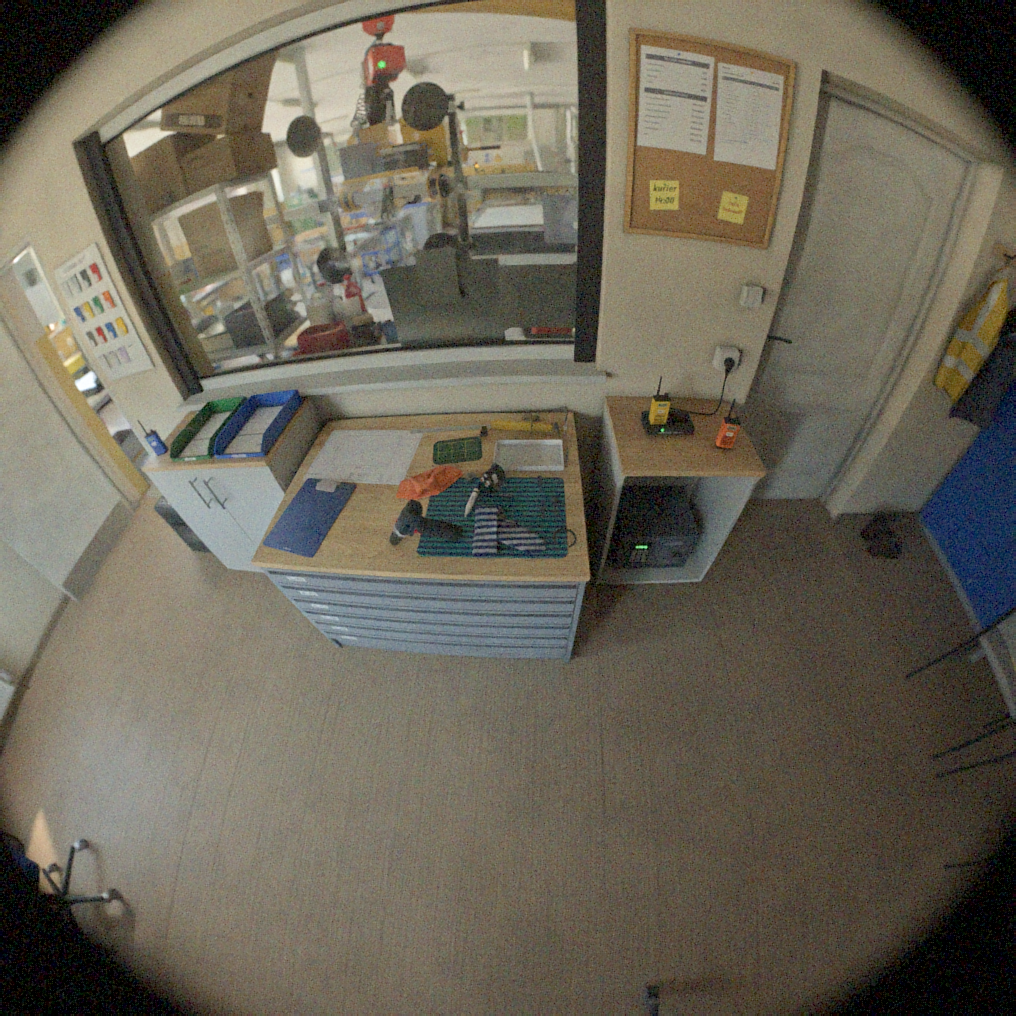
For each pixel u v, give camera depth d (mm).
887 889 663
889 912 592
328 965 730
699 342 1289
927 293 1055
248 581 1915
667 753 1270
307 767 1275
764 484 2012
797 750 1175
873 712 1191
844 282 1148
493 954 804
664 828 1075
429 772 1284
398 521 1060
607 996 662
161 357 1390
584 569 1050
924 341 1153
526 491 1259
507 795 1217
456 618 1288
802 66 553
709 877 917
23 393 1323
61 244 888
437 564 1089
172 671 1523
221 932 736
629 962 745
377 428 1552
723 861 948
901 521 1879
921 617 1431
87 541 1883
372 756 1323
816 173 881
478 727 1406
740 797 1102
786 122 685
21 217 726
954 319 968
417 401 1564
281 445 1360
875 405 1526
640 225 1010
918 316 1140
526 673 1553
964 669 1168
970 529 1386
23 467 1373
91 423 1943
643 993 651
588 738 1348
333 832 1102
